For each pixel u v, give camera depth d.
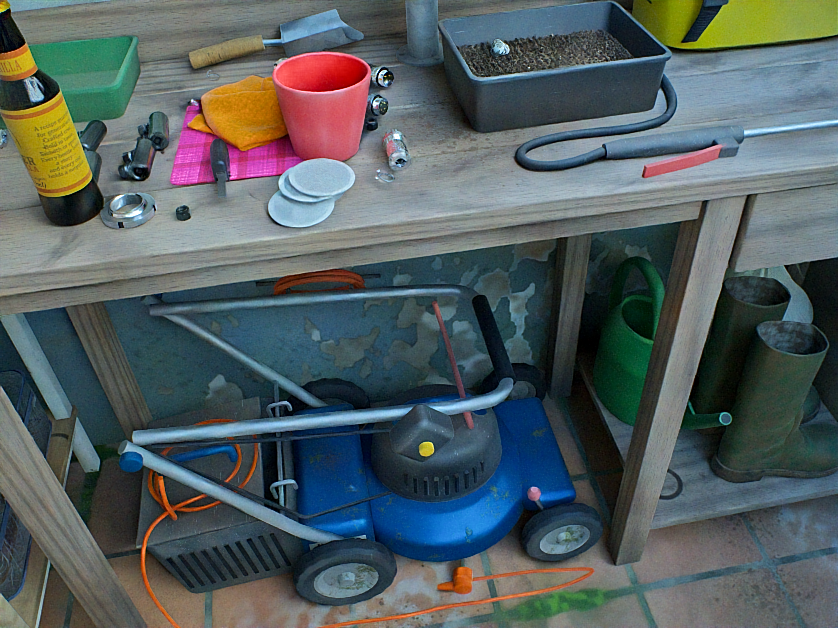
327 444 1.468
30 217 0.836
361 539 1.311
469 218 0.817
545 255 1.554
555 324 1.606
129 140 0.956
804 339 1.253
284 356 1.615
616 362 1.458
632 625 1.351
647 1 1.084
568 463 1.615
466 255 1.519
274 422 1.124
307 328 1.573
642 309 1.556
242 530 1.292
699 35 1.036
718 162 0.864
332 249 0.813
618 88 0.921
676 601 1.380
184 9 1.083
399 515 1.395
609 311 1.612
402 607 1.394
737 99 0.973
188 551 1.307
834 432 1.420
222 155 0.859
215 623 1.383
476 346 1.695
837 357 1.616
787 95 0.977
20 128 0.737
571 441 1.657
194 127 0.952
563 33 1.048
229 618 1.389
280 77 0.857
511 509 1.414
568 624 1.358
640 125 0.913
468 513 1.390
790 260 0.954
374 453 1.420
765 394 1.240
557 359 1.659
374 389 1.730
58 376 1.544
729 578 1.408
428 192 0.841
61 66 1.085
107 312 1.425
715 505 1.375
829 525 1.480
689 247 0.947
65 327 1.465
